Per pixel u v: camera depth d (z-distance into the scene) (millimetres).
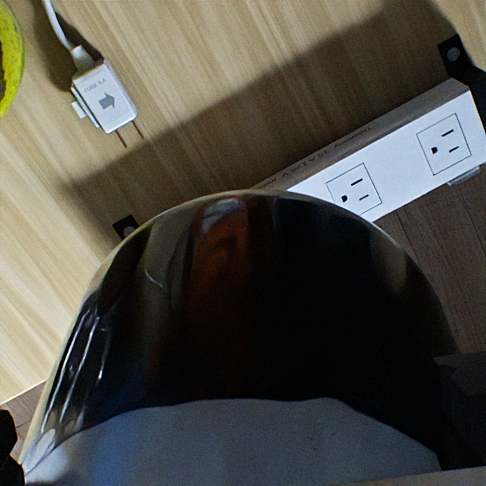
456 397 92
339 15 463
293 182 479
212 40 459
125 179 491
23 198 487
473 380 92
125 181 492
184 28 453
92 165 484
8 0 431
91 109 449
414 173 483
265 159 499
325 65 476
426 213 1384
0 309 521
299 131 494
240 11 453
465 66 486
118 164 486
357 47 474
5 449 99
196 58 462
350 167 474
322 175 474
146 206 502
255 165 500
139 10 444
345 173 475
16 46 363
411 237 1403
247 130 488
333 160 477
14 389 553
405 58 482
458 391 91
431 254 1427
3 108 371
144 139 481
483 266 1457
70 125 470
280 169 504
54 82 456
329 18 463
